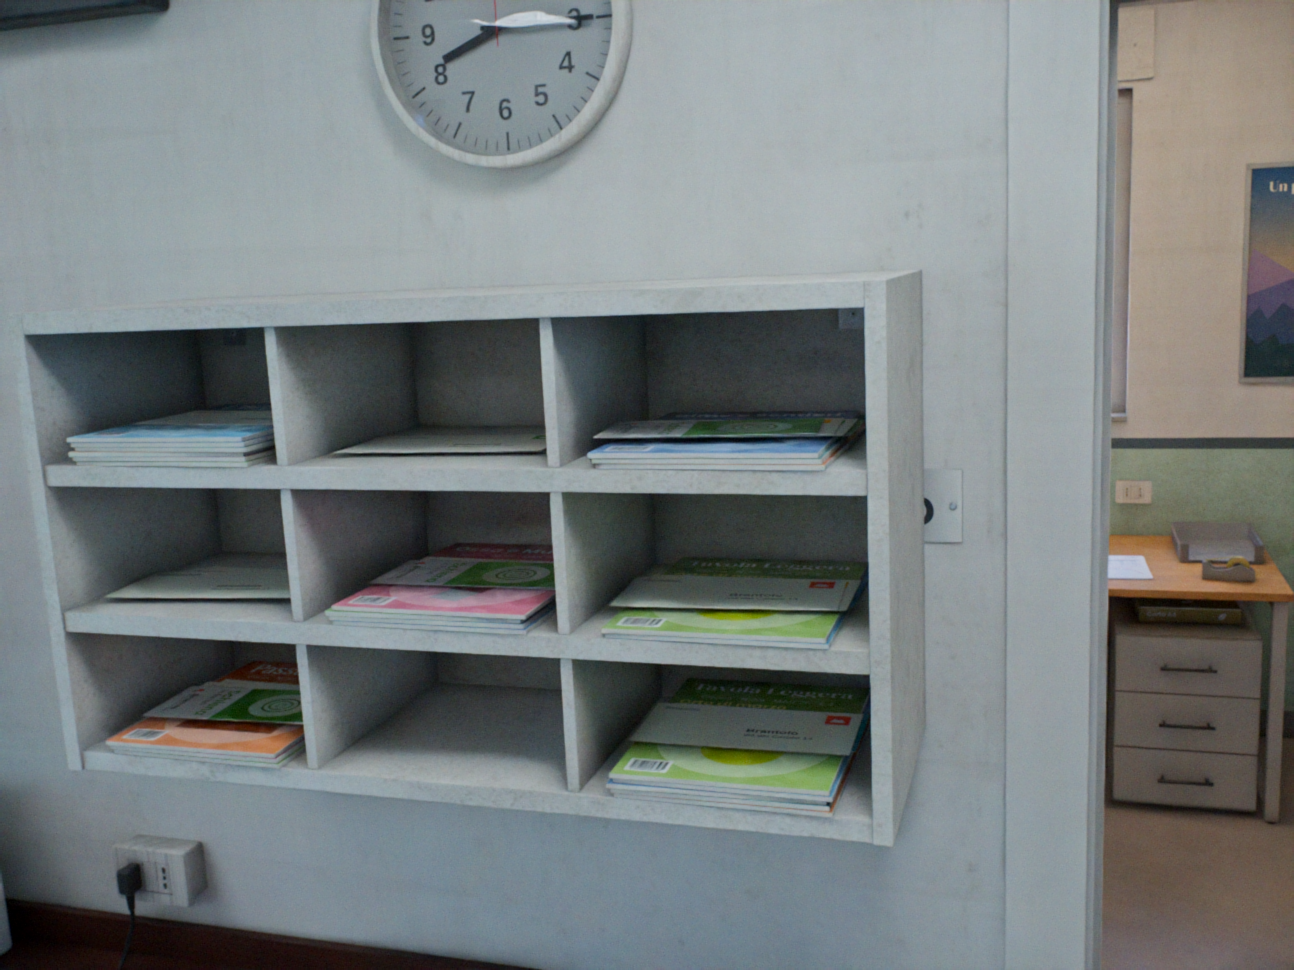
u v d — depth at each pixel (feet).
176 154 5.202
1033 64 4.146
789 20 4.386
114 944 5.977
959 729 4.672
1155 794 13.465
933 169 4.336
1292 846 12.623
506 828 5.329
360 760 4.455
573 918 5.313
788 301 3.581
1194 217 14.531
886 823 3.781
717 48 4.477
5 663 5.981
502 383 4.916
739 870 5.044
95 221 5.378
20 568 5.848
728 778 3.953
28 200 5.460
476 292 4.182
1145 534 15.329
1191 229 14.563
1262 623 15.121
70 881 6.114
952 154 4.309
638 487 3.831
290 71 4.982
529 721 4.749
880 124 4.361
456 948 5.518
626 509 4.519
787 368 4.574
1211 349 14.734
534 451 4.235
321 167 5.019
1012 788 4.613
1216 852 12.577
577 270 4.782
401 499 4.930
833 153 4.425
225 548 5.442
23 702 5.993
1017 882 4.673
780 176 4.494
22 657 5.943
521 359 4.874
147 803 5.882
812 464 3.657
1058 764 4.547
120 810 5.938
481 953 5.484
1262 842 12.734
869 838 3.819
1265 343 14.535
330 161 5.002
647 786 4.004
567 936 5.339
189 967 5.808
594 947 5.309
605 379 4.295
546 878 5.317
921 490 4.462
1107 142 4.400
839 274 4.218
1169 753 13.343
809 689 4.703
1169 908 11.591
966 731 4.665
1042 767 4.566
